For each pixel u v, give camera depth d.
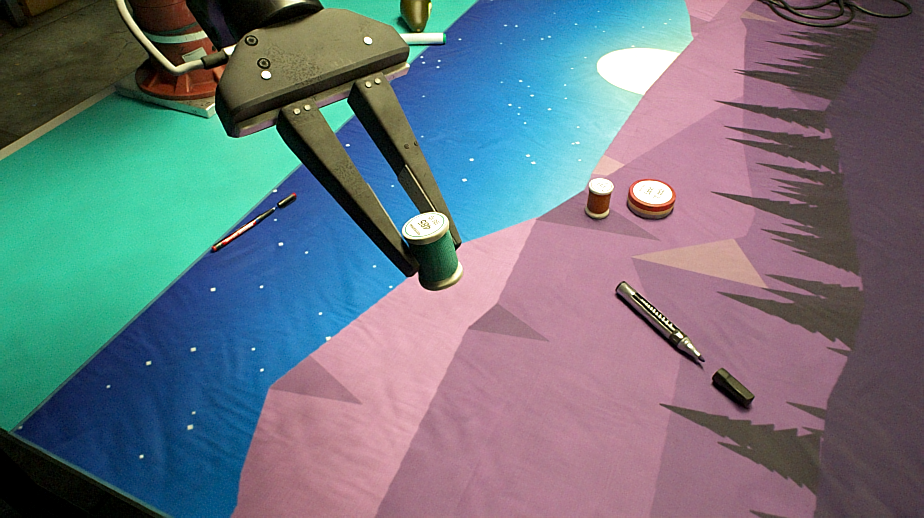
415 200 0.441
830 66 1.115
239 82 0.396
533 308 0.723
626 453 0.591
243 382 0.658
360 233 0.822
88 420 0.629
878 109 1.011
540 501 0.560
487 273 0.765
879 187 0.868
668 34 1.219
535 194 0.873
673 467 0.580
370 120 0.441
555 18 1.281
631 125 0.992
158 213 0.861
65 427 0.623
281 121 0.414
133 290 0.757
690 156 0.929
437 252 0.407
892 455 0.585
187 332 0.708
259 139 0.986
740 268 0.762
